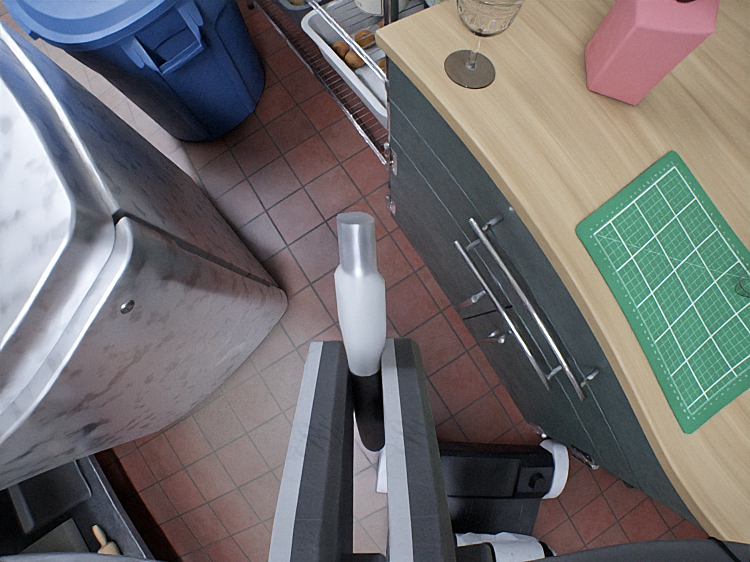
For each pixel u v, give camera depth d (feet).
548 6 1.478
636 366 1.243
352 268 0.239
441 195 2.269
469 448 3.571
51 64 2.046
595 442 2.017
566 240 1.328
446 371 4.154
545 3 1.482
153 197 2.223
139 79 3.138
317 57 4.798
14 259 1.231
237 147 4.682
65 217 1.232
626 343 1.259
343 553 0.173
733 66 1.377
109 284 1.500
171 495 4.143
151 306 1.872
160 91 3.360
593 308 1.288
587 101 1.397
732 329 1.215
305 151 4.605
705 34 0.982
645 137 1.359
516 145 1.389
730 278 1.243
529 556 1.937
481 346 3.770
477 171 1.629
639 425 1.368
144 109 3.841
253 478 4.123
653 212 1.306
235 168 4.642
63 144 1.480
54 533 3.360
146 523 4.103
